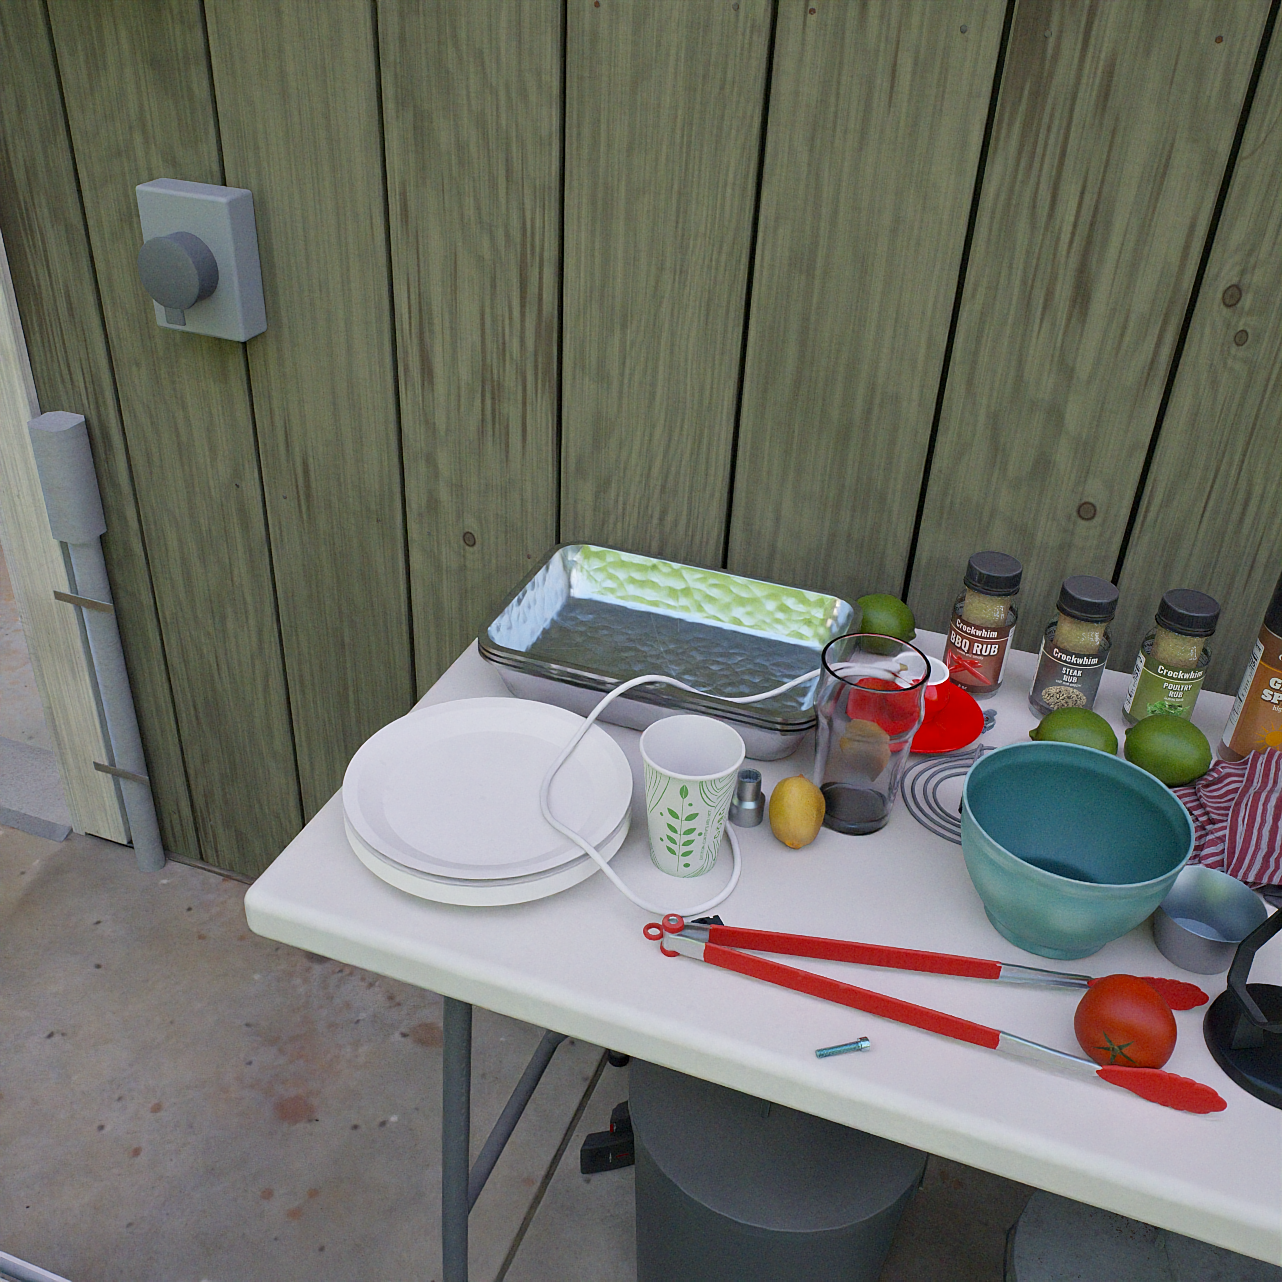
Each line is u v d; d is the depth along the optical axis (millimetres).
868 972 926
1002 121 1121
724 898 980
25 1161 1598
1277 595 1072
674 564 1292
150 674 1871
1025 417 1242
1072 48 1075
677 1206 1226
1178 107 1070
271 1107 1679
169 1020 1793
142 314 1552
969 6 1086
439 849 978
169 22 1350
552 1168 1627
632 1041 892
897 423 1290
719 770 1006
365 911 958
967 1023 860
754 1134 1238
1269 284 1111
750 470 1372
